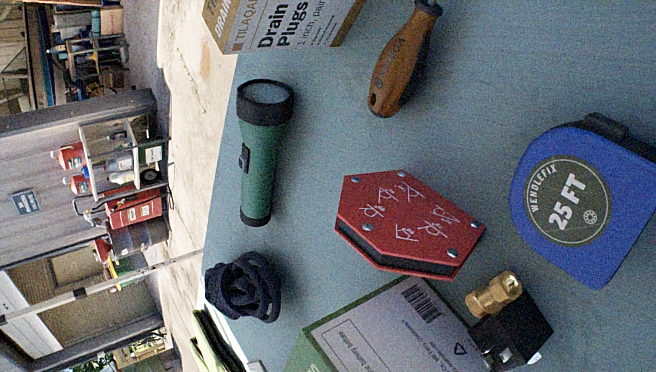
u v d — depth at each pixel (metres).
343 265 0.424
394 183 0.298
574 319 0.226
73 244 4.692
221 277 0.576
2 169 3.231
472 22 0.231
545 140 0.179
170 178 4.082
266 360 0.726
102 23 4.218
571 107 0.198
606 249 0.166
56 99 6.248
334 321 0.278
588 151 0.162
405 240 0.243
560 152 0.174
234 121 0.544
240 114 0.389
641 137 0.171
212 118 2.691
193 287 4.624
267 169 0.445
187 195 3.700
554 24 0.191
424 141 0.292
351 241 0.257
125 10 4.183
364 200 0.274
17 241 4.015
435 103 0.274
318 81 0.372
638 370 0.196
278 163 0.476
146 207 4.258
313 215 0.444
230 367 0.898
